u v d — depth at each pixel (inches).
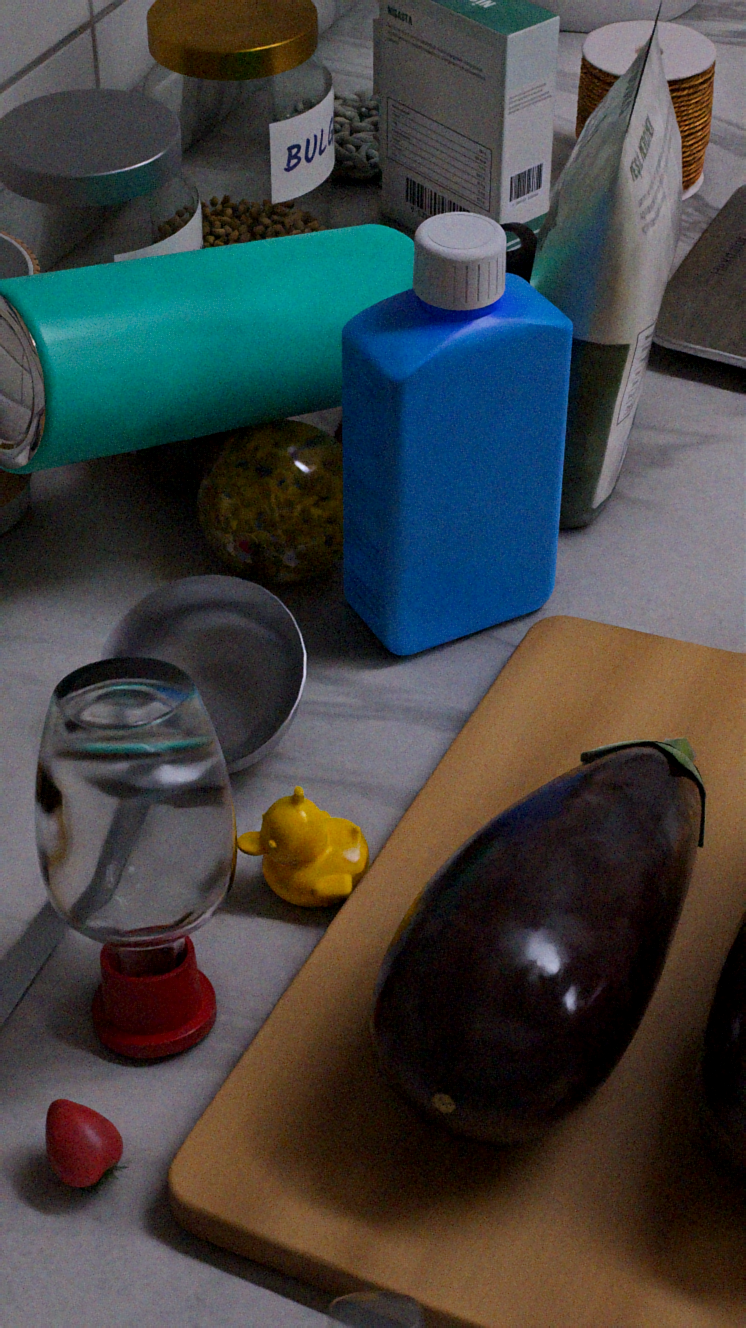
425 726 33.42
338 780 32.53
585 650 33.79
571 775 28.44
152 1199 26.93
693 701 32.90
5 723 33.47
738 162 46.89
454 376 31.39
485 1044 24.75
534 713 32.70
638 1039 28.03
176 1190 26.29
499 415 32.29
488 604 34.60
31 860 31.29
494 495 33.23
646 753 29.45
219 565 36.39
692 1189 26.28
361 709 33.71
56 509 37.55
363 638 34.98
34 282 32.09
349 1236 25.79
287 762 32.82
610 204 32.72
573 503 36.46
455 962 25.07
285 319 33.92
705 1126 25.19
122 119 37.29
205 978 29.29
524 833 26.60
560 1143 26.80
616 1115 27.12
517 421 32.54
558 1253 25.60
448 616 34.31
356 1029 28.16
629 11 51.36
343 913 29.67
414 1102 25.38
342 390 32.57
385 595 33.60
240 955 29.94
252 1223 25.92
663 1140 26.83
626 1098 27.32
